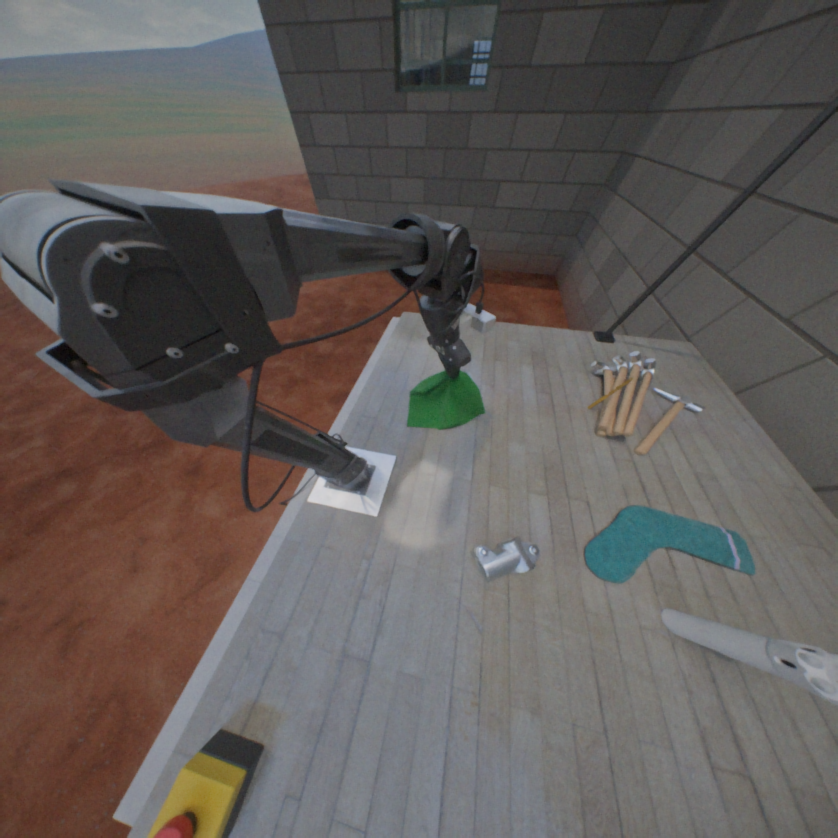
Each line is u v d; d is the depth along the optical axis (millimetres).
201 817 213
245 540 1007
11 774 649
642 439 523
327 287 2495
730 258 854
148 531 1028
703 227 992
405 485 457
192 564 953
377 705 287
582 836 235
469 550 389
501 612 340
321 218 123
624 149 1816
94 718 709
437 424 543
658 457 496
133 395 91
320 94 1903
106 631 829
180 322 86
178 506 1094
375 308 2223
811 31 780
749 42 993
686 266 1025
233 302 94
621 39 1450
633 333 1240
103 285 68
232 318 97
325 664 308
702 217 1008
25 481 1168
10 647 804
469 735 273
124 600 882
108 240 65
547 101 1703
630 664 308
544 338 761
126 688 746
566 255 2487
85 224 60
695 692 293
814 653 218
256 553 977
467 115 1837
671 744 269
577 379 642
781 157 390
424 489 453
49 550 983
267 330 112
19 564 952
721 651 272
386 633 327
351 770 258
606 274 1637
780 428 623
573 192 2084
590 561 370
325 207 2610
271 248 96
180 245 74
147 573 934
